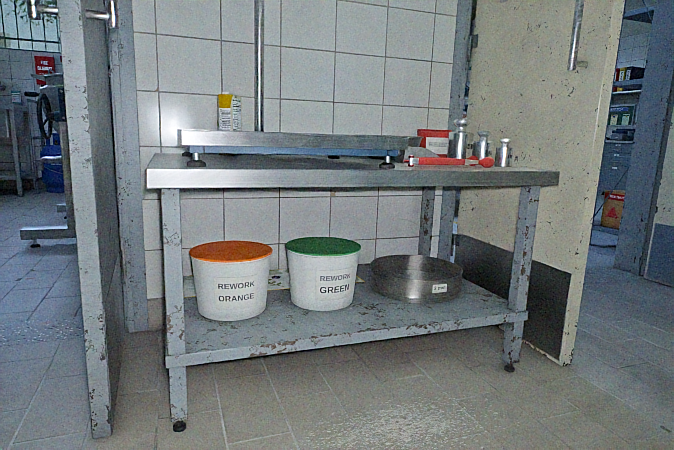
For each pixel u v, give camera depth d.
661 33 2.323
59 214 3.634
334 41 1.621
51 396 1.190
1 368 1.318
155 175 0.903
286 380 1.305
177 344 1.021
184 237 1.578
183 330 1.019
